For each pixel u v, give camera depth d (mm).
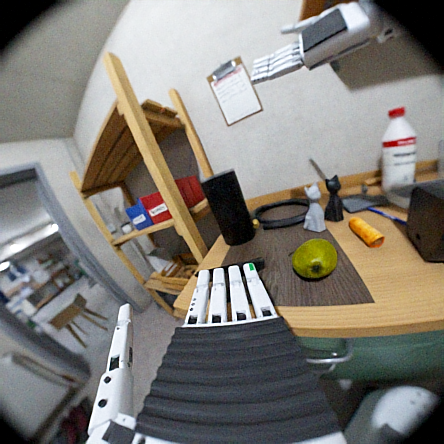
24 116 359
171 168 668
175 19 222
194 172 633
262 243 307
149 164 298
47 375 414
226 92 375
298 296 152
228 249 350
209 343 59
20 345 357
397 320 64
